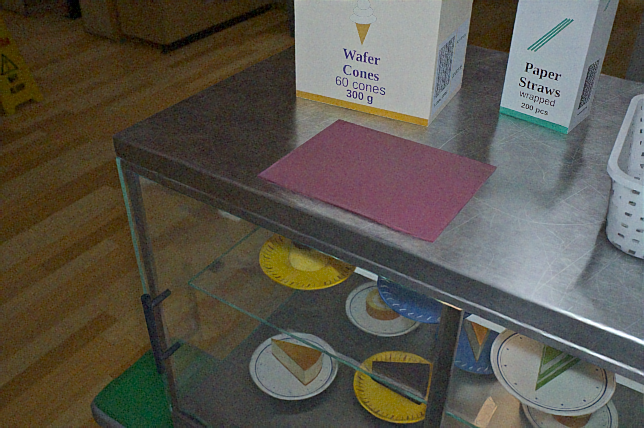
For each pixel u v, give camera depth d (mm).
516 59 735
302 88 804
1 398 2229
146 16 4872
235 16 5464
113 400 1555
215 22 5279
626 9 6058
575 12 666
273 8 5914
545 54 709
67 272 2801
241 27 5517
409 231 572
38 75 4634
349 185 635
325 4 728
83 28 5496
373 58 735
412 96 737
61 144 3768
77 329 2514
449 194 623
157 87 4456
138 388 1587
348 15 722
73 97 4317
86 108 4174
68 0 5663
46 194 3319
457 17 734
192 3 4987
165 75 4633
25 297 2665
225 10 5333
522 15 707
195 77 4604
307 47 769
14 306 2619
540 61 716
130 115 4090
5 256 2890
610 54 5052
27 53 5003
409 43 704
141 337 2481
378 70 740
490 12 5919
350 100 780
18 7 5791
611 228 548
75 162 3594
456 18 731
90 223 3107
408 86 732
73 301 2647
